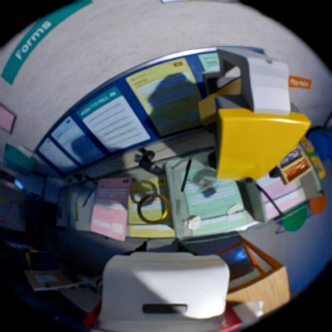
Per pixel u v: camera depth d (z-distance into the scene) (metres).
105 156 0.583
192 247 0.885
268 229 0.637
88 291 0.489
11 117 0.252
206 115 0.153
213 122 0.155
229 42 0.135
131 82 0.307
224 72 0.113
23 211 1.849
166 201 0.371
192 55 0.215
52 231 1.878
